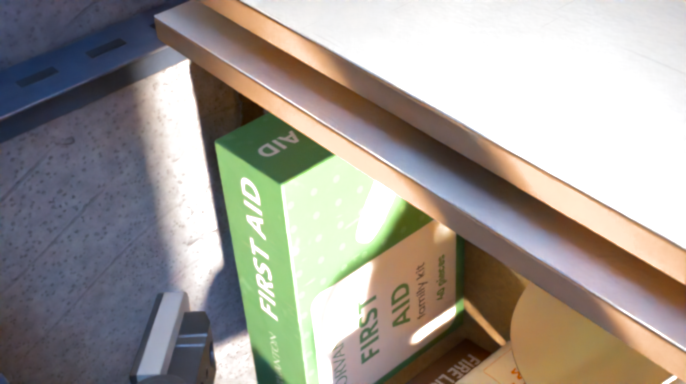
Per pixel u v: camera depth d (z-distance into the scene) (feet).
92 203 1.815
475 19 0.878
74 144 1.722
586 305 0.739
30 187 1.702
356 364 2.009
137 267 1.976
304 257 1.742
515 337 1.615
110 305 1.975
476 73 0.808
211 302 2.188
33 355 1.896
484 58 0.826
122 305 1.998
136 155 1.832
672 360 0.694
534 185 0.722
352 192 1.754
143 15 1.654
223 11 0.957
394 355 2.095
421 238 1.969
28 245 1.759
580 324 1.585
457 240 2.065
